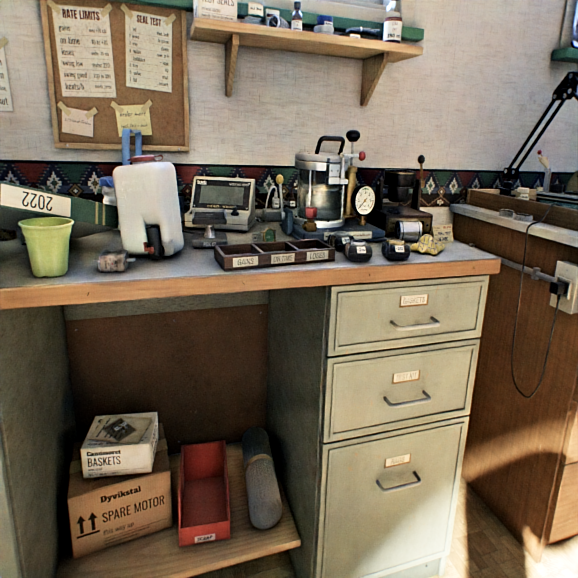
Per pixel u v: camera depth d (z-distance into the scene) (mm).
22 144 1190
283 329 1321
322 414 1023
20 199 783
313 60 1393
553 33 1665
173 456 1515
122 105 1237
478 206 1637
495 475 1535
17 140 1184
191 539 1188
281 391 1376
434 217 1688
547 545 1439
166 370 1444
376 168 1557
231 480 1423
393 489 1088
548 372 1302
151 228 900
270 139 1408
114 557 1151
